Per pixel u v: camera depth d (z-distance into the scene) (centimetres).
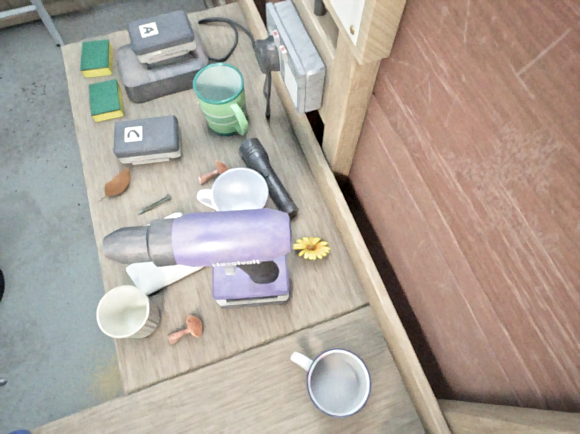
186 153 76.6
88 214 168.9
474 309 44.6
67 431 58.0
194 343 62.9
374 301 62.1
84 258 161.3
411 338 68.1
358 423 58.6
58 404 140.2
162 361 61.9
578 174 26.1
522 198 31.8
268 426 58.4
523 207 32.0
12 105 191.1
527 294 35.0
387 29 40.2
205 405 59.5
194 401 59.7
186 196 73.0
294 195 73.2
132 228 43.5
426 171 45.2
